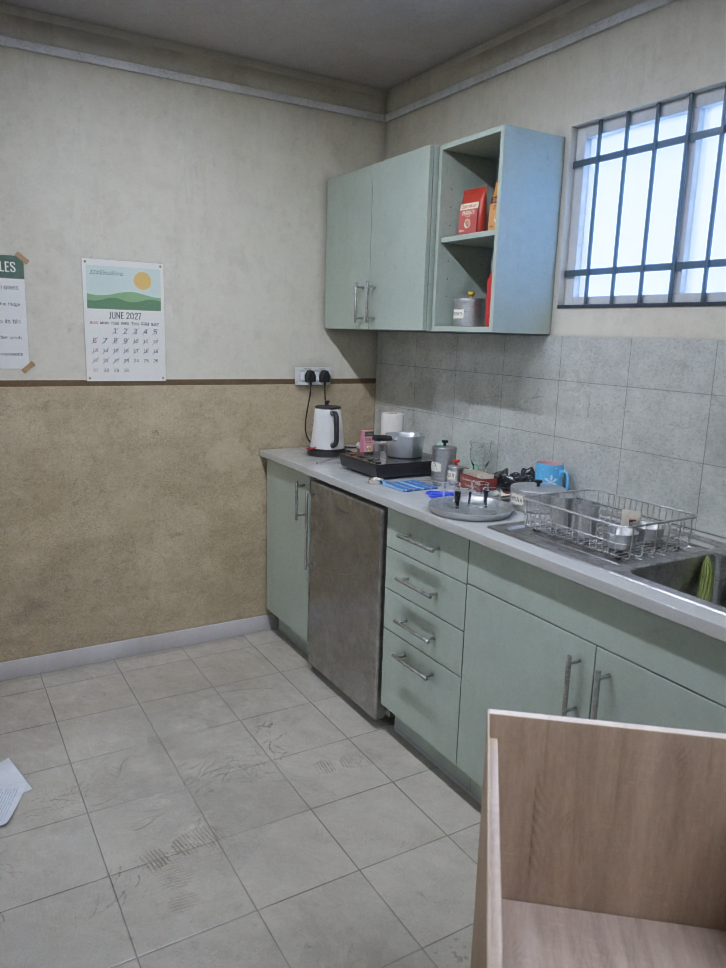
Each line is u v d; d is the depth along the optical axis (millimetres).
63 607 3109
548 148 2490
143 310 3048
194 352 3192
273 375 3399
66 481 3022
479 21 2643
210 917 1847
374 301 3069
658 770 1216
